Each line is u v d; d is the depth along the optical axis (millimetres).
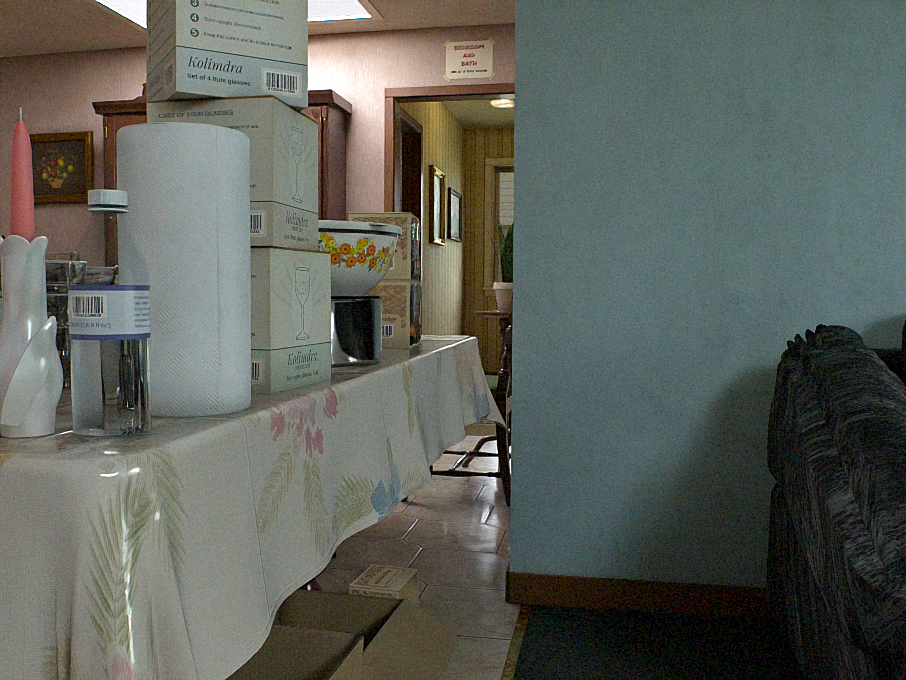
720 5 2087
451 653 1697
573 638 2047
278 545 838
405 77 4817
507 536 2908
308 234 1059
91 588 567
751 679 1820
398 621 1694
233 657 685
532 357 2236
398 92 4816
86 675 564
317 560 931
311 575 915
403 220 1692
